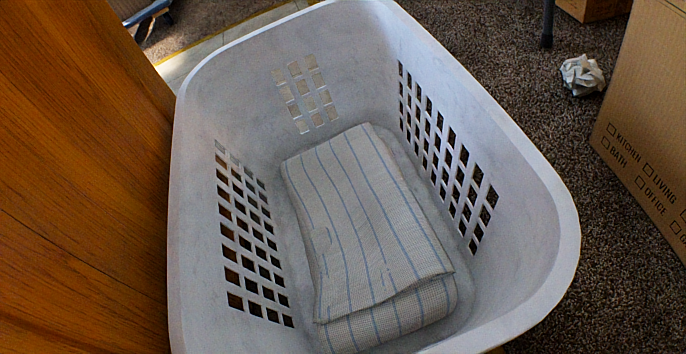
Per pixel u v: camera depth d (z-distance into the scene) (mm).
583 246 473
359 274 508
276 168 738
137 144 418
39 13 281
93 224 288
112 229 314
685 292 362
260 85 644
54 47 298
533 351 415
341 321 457
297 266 597
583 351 386
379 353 473
